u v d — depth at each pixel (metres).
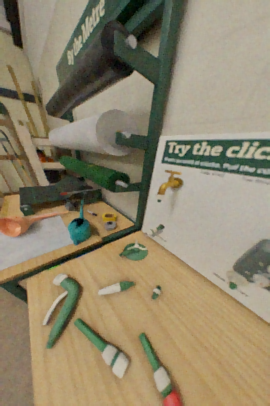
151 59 0.364
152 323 0.355
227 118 0.354
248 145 0.271
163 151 0.440
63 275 0.442
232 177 0.314
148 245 0.642
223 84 0.337
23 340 0.782
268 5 0.250
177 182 0.426
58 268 0.498
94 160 1.147
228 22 0.295
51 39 0.978
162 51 0.368
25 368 0.686
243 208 0.318
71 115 1.102
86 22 0.531
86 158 1.281
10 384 0.638
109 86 0.450
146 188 0.667
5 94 1.639
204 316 0.377
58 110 0.830
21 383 0.642
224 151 0.307
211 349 0.314
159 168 0.481
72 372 0.272
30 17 1.136
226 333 0.344
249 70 0.295
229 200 0.336
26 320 0.871
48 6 0.851
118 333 0.333
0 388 0.626
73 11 0.681
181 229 0.503
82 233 0.630
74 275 0.475
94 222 0.855
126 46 0.321
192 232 0.466
